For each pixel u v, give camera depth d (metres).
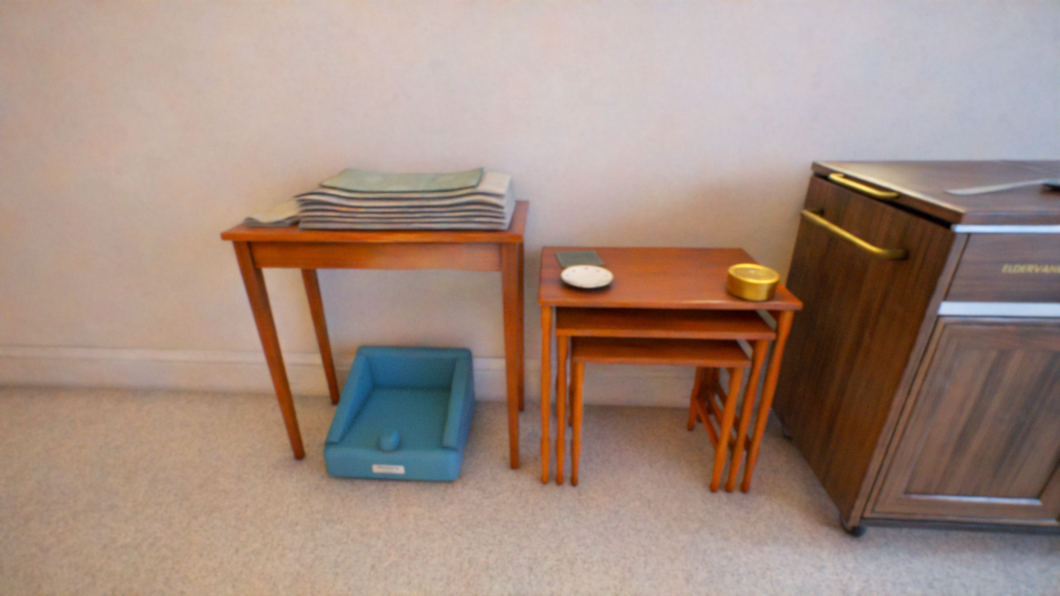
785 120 1.078
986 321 0.717
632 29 1.028
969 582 0.905
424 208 0.940
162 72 1.137
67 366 1.503
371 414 1.242
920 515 0.881
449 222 0.957
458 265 0.973
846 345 0.913
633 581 0.918
